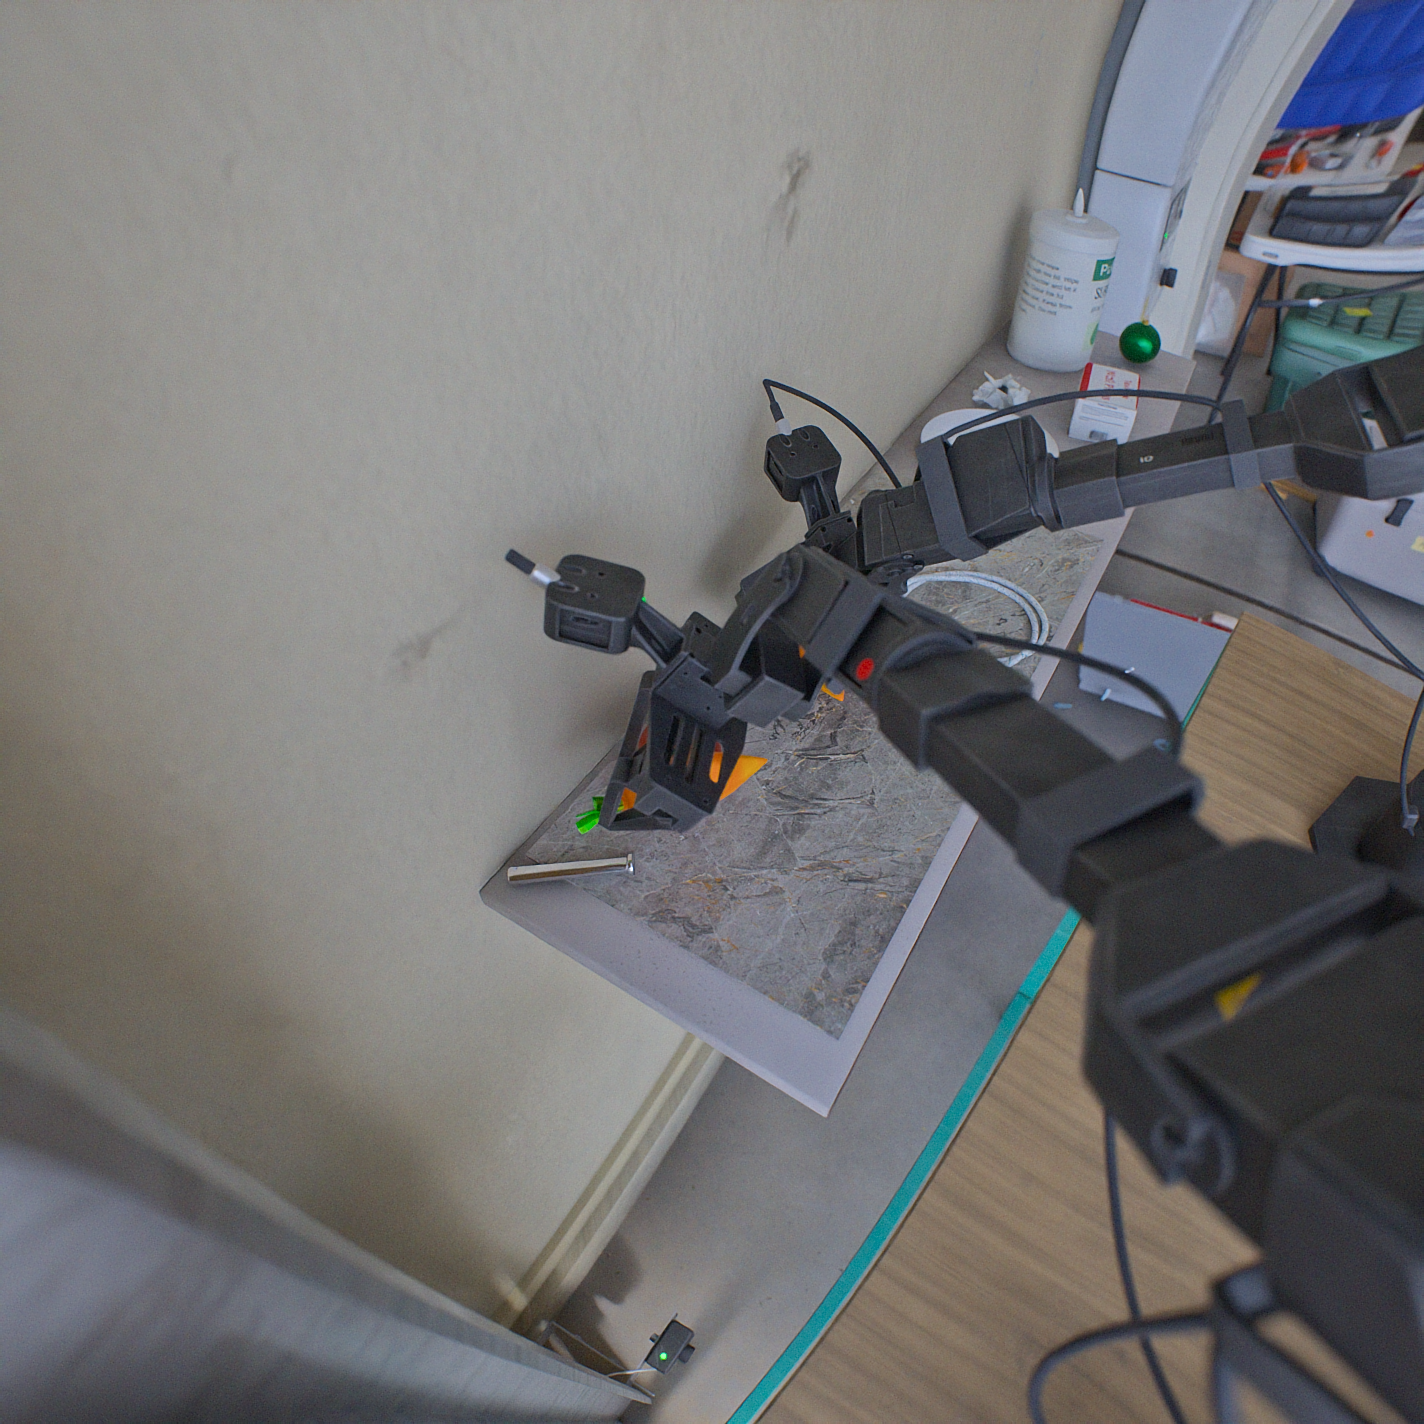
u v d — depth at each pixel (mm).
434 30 297
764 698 430
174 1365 174
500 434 436
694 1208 1306
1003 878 1700
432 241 350
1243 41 1190
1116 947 197
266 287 294
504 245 385
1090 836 237
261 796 396
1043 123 1021
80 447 257
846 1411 395
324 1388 244
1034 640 752
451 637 466
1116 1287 429
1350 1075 150
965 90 761
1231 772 674
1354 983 175
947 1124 1262
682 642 450
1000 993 1539
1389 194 2165
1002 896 1672
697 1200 1314
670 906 585
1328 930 197
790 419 730
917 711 300
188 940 388
